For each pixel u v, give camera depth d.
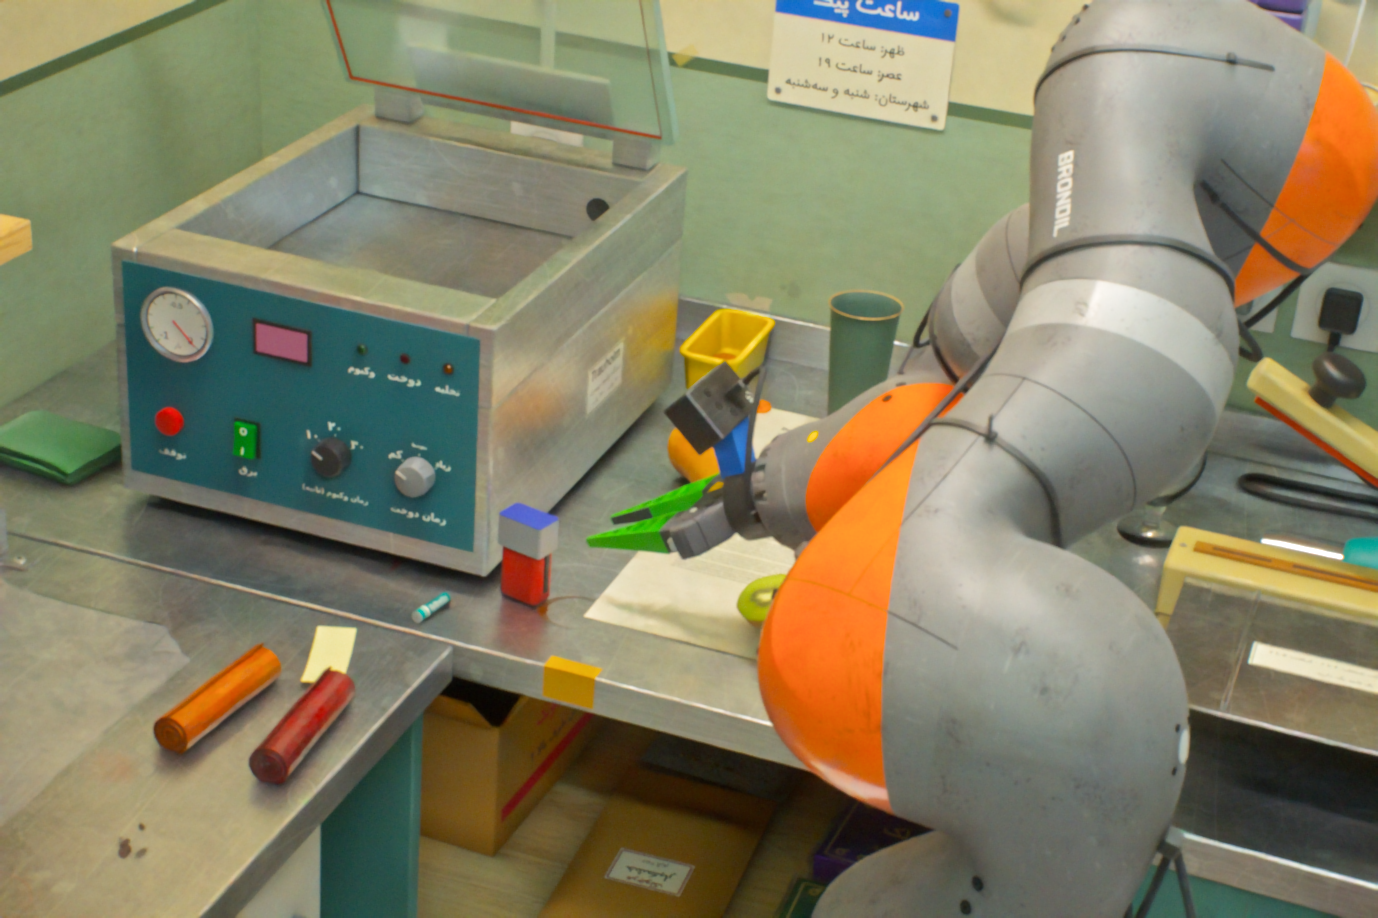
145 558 2.008
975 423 1.310
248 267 1.963
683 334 2.515
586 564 2.054
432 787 2.228
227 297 1.965
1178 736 1.243
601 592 2.011
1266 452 2.340
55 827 1.660
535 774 2.290
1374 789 1.829
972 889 1.274
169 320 1.993
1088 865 1.239
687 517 1.811
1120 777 1.216
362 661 1.883
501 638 1.930
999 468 1.292
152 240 2.004
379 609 1.958
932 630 1.223
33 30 2.173
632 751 2.415
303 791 1.717
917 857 1.354
